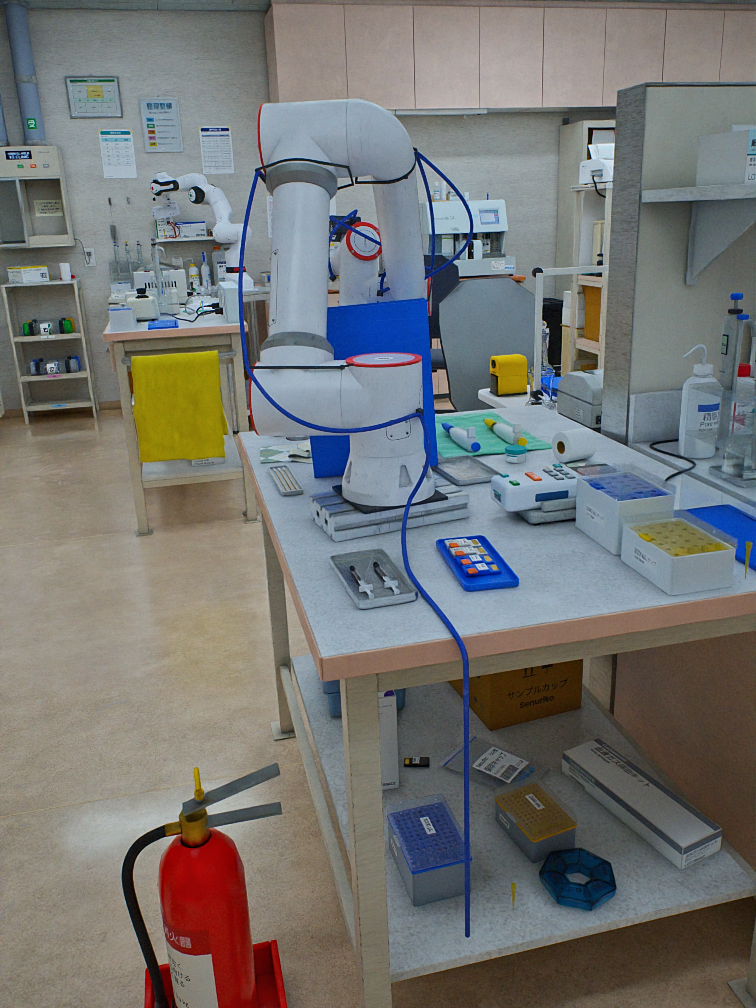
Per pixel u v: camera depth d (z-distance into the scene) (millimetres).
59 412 5971
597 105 5778
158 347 3371
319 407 1259
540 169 6260
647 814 1436
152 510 3879
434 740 1737
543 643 1007
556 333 6274
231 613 2830
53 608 2920
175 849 1198
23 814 1898
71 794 1959
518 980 1441
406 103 5480
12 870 1734
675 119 1579
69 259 5687
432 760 1674
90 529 3668
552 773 1621
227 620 2782
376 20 5288
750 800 1481
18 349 5783
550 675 1771
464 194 5869
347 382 1253
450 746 1715
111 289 5550
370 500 1284
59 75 5349
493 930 1273
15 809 1916
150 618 2818
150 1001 1344
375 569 1163
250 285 5120
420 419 1265
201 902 1175
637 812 1444
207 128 5643
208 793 1202
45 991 1456
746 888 1332
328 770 1656
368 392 1246
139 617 2828
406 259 1552
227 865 1198
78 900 1650
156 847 1782
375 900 1108
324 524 1310
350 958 1497
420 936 1268
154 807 1904
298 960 1497
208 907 1179
